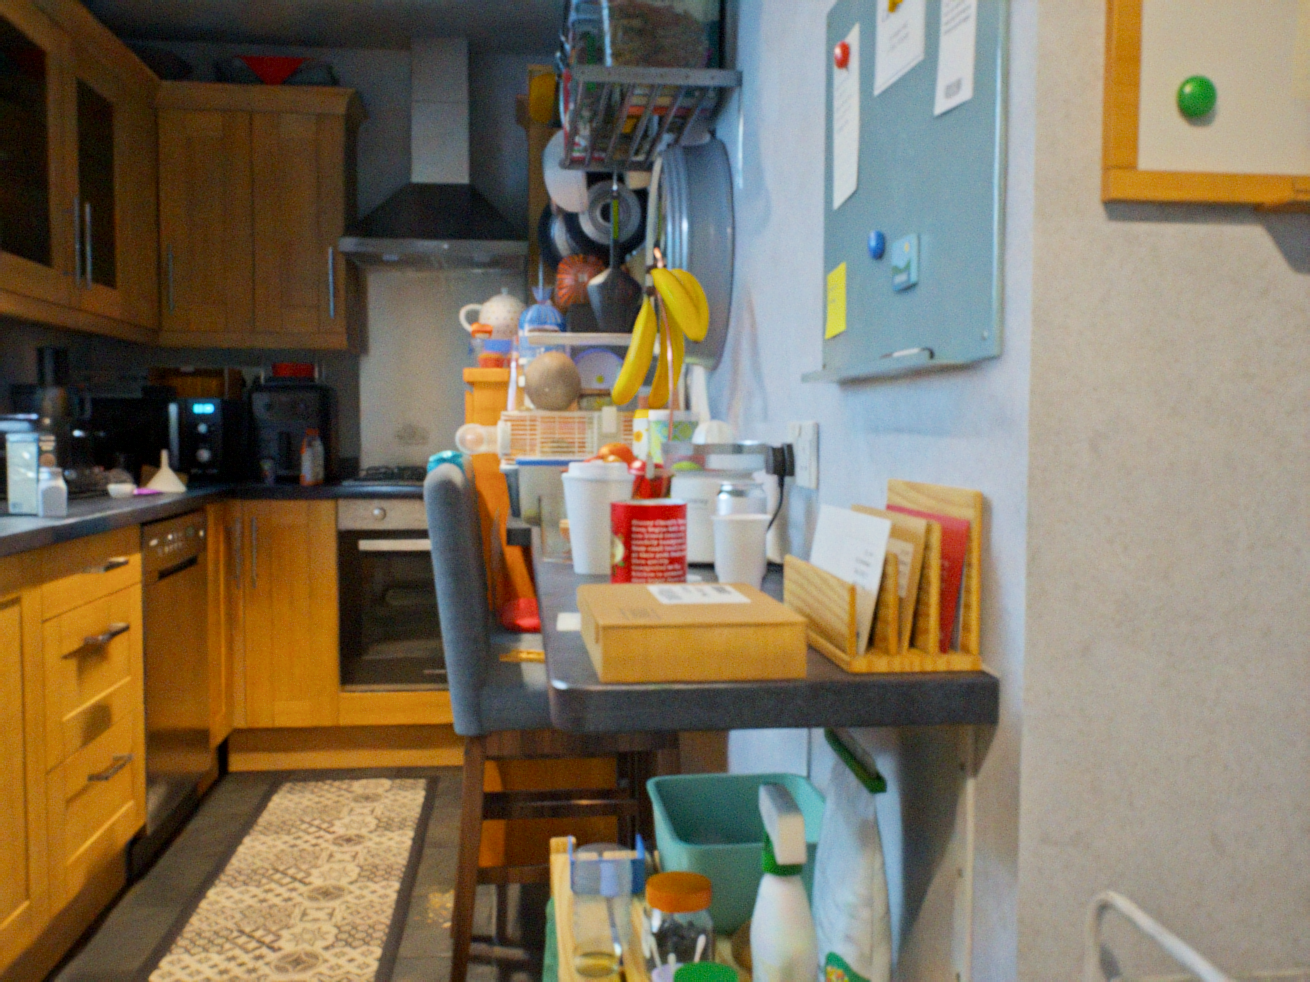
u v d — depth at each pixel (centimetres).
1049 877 91.8
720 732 226.7
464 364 438.5
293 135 396.9
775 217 177.2
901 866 119.5
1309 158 89.7
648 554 133.2
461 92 417.0
